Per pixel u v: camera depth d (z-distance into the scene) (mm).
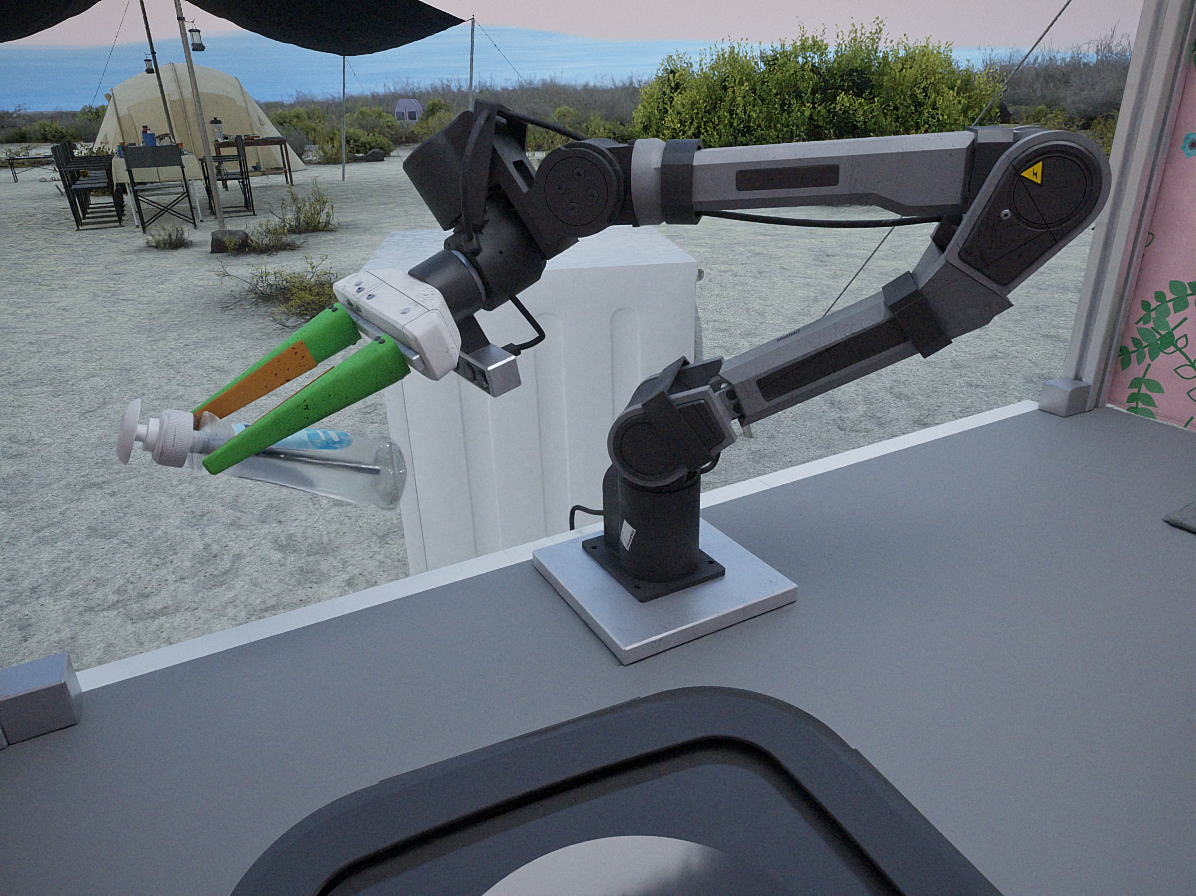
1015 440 908
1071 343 977
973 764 475
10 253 7531
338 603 655
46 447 3082
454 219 555
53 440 3146
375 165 17248
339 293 572
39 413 3438
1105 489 792
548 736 346
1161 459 851
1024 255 458
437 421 1573
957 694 531
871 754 485
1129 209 886
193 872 424
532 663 573
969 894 273
